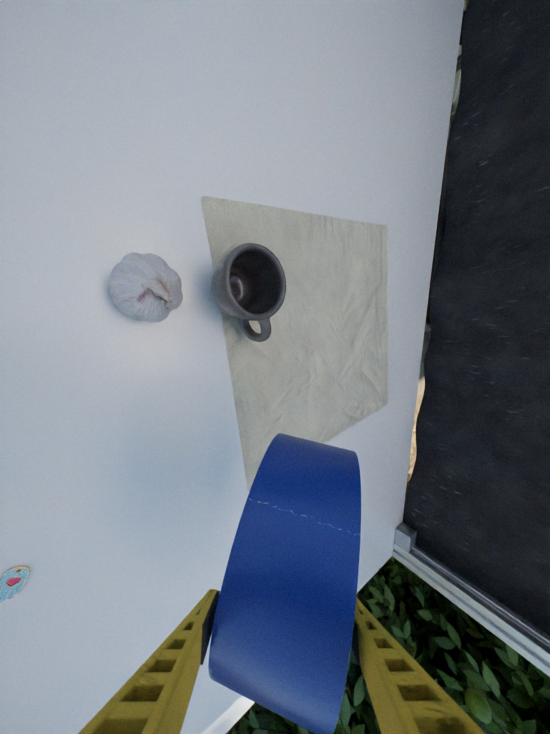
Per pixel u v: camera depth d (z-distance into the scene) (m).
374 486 0.503
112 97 0.176
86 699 0.222
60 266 0.171
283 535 0.095
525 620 0.446
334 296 0.347
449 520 0.543
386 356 0.458
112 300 0.192
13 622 0.183
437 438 0.553
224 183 0.232
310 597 0.085
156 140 0.195
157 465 0.231
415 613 1.580
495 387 0.477
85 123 0.169
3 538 0.173
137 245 0.197
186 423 0.242
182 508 0.252
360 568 0.515
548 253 0.397
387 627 1.281
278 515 0.100
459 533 0.527
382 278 0.413
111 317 0.193
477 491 0.511
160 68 0.190
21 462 0.173
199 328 0.237
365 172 0.351
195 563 0.271
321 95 0.286
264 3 0.232
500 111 0.426
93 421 0.195
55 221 0.167
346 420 0.408
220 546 0.288
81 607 0.209
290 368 0.315
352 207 0.345
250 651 0.086
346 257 0.351
